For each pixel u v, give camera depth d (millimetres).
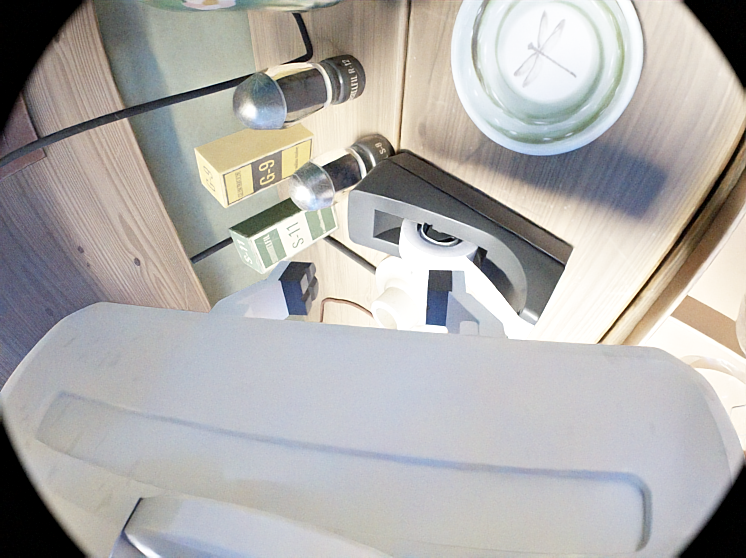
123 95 276
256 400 82
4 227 231
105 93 248
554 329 267
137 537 53
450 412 77
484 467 68
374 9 225
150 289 372
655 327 168
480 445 71
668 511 55
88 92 238
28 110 208
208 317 108
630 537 55
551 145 177
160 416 79
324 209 378
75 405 83
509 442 71
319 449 74
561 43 158
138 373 89
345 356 92
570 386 81
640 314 211
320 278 515
